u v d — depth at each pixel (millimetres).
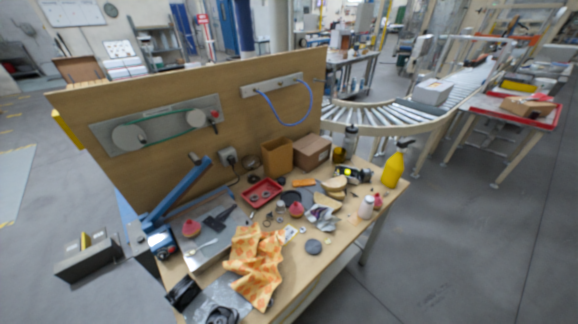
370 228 1814
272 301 622
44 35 6372
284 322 1140
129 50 4130
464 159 2584
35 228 1891
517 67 3212
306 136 1191
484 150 2718
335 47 4226
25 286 1489
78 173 2526
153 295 1424
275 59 903
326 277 1324
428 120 1896
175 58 6899
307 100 1164
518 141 2889
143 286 1472
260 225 851
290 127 1179
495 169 2417
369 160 1960
